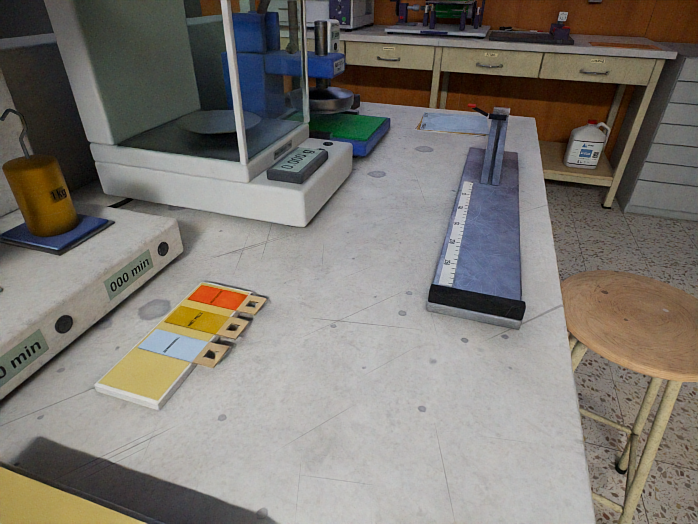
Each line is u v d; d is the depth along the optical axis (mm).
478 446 315
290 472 296
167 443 313
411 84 3336
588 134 2655
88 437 316
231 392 352
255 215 576
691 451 1321
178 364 365
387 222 602
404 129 977
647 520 1148
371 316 434
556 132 3203
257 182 560
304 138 700
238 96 498
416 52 2595
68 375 364
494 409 342
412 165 789
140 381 349
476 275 477
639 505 1181
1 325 337
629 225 2551
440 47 2552
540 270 509
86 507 252
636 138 2699
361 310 442
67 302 371
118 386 345
